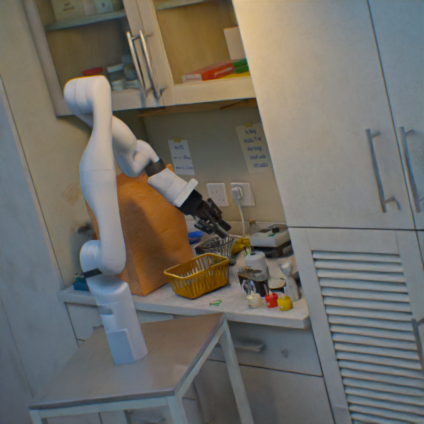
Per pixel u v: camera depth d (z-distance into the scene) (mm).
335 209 2618
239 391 3010
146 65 3176
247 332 3016
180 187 2980
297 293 2945
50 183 3569
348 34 2401
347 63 2432
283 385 2991
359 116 2463
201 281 3294
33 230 3589
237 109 3506
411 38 2291
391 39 2327
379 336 2675
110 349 2783
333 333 2792
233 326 3048
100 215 2697
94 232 3593
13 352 3985
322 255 2710
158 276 3361
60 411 2661
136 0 3105
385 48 2346
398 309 2599
